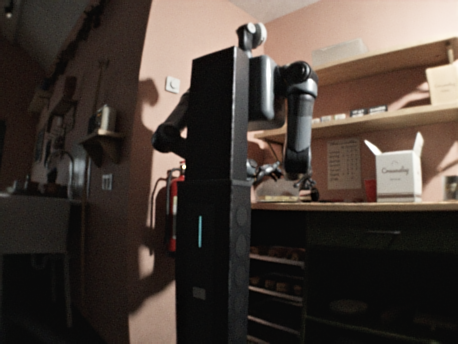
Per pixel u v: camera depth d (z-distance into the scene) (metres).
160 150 0.982
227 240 0.762
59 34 3.549
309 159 0.898
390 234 0.960
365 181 1.223
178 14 1.563
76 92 2.340
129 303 1.225
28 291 1.981
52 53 4.029
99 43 2.056
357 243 1.081
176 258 0.855
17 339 1.278
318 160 1.737
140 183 1.340
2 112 4.005
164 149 0.976
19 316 1.533
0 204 1.293
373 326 1.022
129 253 1.262
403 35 1.402
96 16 1.938
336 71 1.519
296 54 1.932
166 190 1.325
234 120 0.828
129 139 1.346
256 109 0.916
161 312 1.345
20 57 4.221
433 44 1.102
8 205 1.325
